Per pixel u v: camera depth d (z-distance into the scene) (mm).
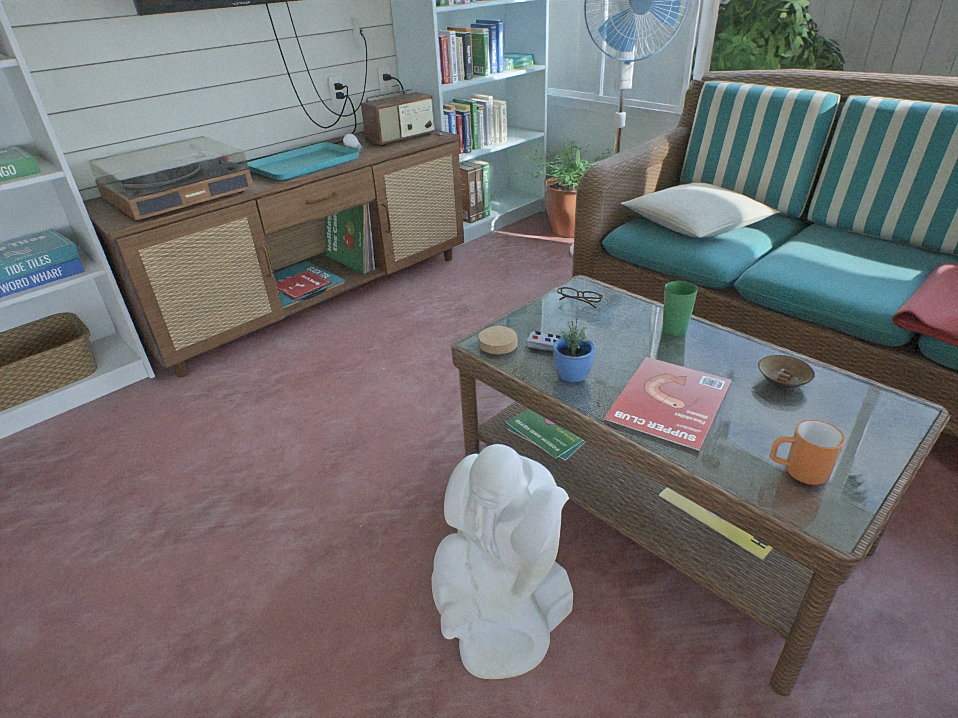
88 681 1368
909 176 2006
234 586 1559
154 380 2350
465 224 3304
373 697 1311
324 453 1962
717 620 1424
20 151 1949
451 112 2946
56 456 2007
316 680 1347
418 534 1673
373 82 2889
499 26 2954
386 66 2910
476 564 1247
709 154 2448
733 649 1364
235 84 2471
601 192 2271
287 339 2560
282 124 2663
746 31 3345
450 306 2736
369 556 1618
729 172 2411
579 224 2348
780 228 2283
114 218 2066
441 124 2881
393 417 2099
